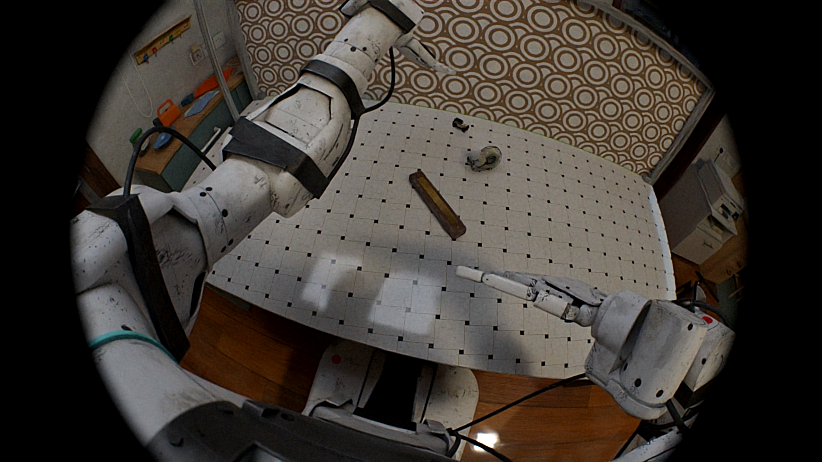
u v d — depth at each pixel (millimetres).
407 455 90
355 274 574
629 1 1541
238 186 244
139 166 641
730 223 870
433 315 536
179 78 762
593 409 956
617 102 598
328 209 653
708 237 1056
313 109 303
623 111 612
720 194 807
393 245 610
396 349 500
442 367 776
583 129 743
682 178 1264
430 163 735
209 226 207
